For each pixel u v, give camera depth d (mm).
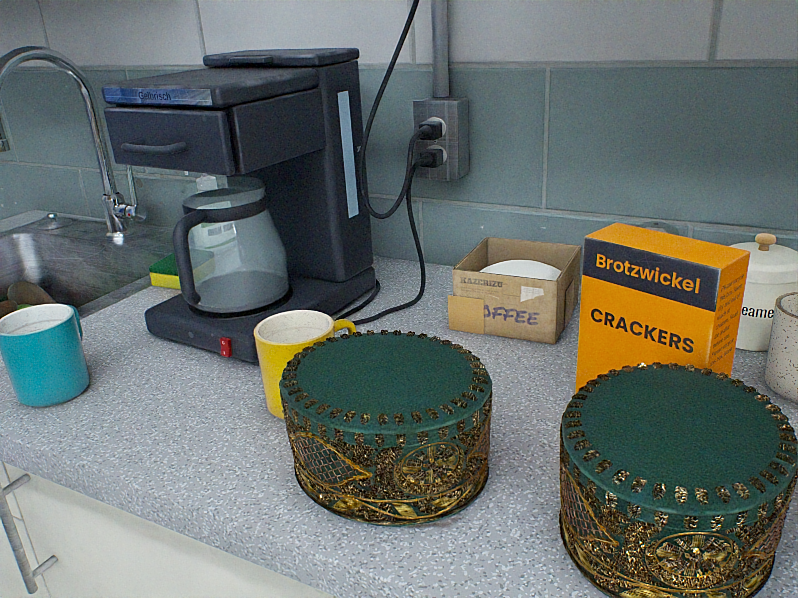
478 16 948
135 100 786
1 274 1401
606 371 675
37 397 770
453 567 532
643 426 509
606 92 907
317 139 860
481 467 596
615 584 487
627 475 460
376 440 536
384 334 672
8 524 812
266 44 1127
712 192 893
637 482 453
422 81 1023
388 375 596
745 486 446
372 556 547
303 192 930
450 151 992
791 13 782
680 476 457
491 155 1017
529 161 993
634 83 887
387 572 531
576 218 992
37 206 1585
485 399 570
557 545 547
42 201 1569
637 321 631
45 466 714
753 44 810
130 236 1353
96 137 1283
